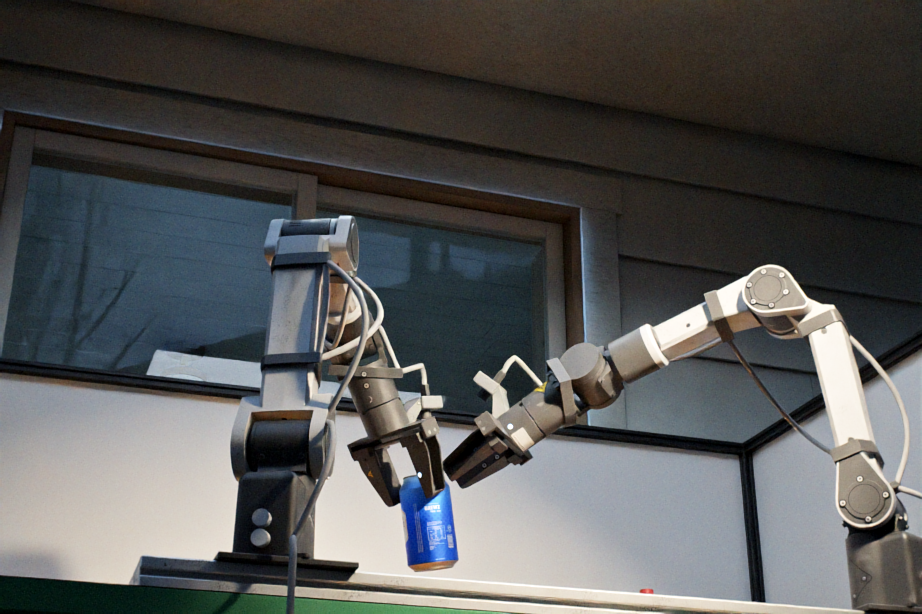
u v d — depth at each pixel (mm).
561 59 2973
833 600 2381
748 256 3101
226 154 2765
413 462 1732
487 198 2929
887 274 3216
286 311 1410
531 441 1744
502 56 2963
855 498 1501
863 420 1555
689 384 2918
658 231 3049
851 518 1496
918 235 3309
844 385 1577
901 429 2260
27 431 2309
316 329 1401
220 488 2373
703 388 2925
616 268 2960
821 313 1621
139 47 2806
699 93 3092
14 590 1152
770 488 2635
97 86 2728
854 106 3140
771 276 1647
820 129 3229
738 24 2858
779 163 3249
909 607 1422
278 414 1366
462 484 1779
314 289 1422
